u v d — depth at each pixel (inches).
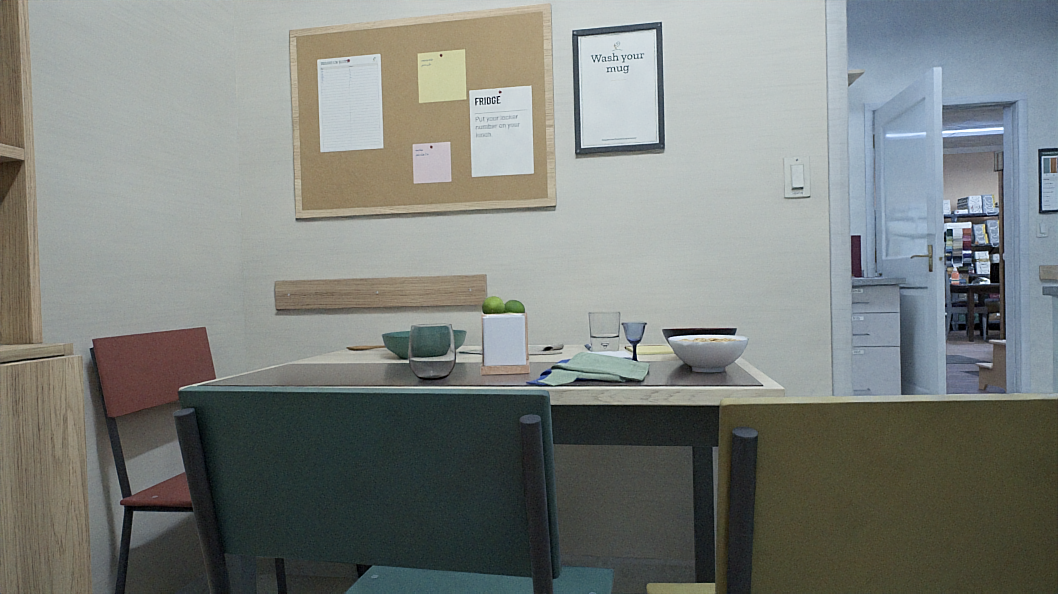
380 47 74.37
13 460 36.13
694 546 66.68
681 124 69.42
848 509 18.92
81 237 55.78
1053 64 157.09
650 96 69.66
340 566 76.87
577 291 71.78
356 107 75.02
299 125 76.32
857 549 19.18
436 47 73.23
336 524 23.78
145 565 62.09
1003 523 18.75
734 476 18.33
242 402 23.50
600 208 71.12
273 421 23.39
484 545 22.61
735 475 18.27
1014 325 161.52
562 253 71.96
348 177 75.43
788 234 67.84
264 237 78.09
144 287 62.82
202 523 24.34
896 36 162.91
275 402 23.19
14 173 40.66
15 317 40.91
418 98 73.74
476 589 36.49
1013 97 158.29
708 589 35.74
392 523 23.24
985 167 397.65
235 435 23.89
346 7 75.58
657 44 69.18
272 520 24.38
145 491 56.47
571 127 71.44
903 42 162.66
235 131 77.89
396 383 44.23
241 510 24.60
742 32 68.12
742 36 68.13
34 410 37.46
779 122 67.72
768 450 18.66
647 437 42.05
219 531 25.06
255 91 77.81
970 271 382.51
